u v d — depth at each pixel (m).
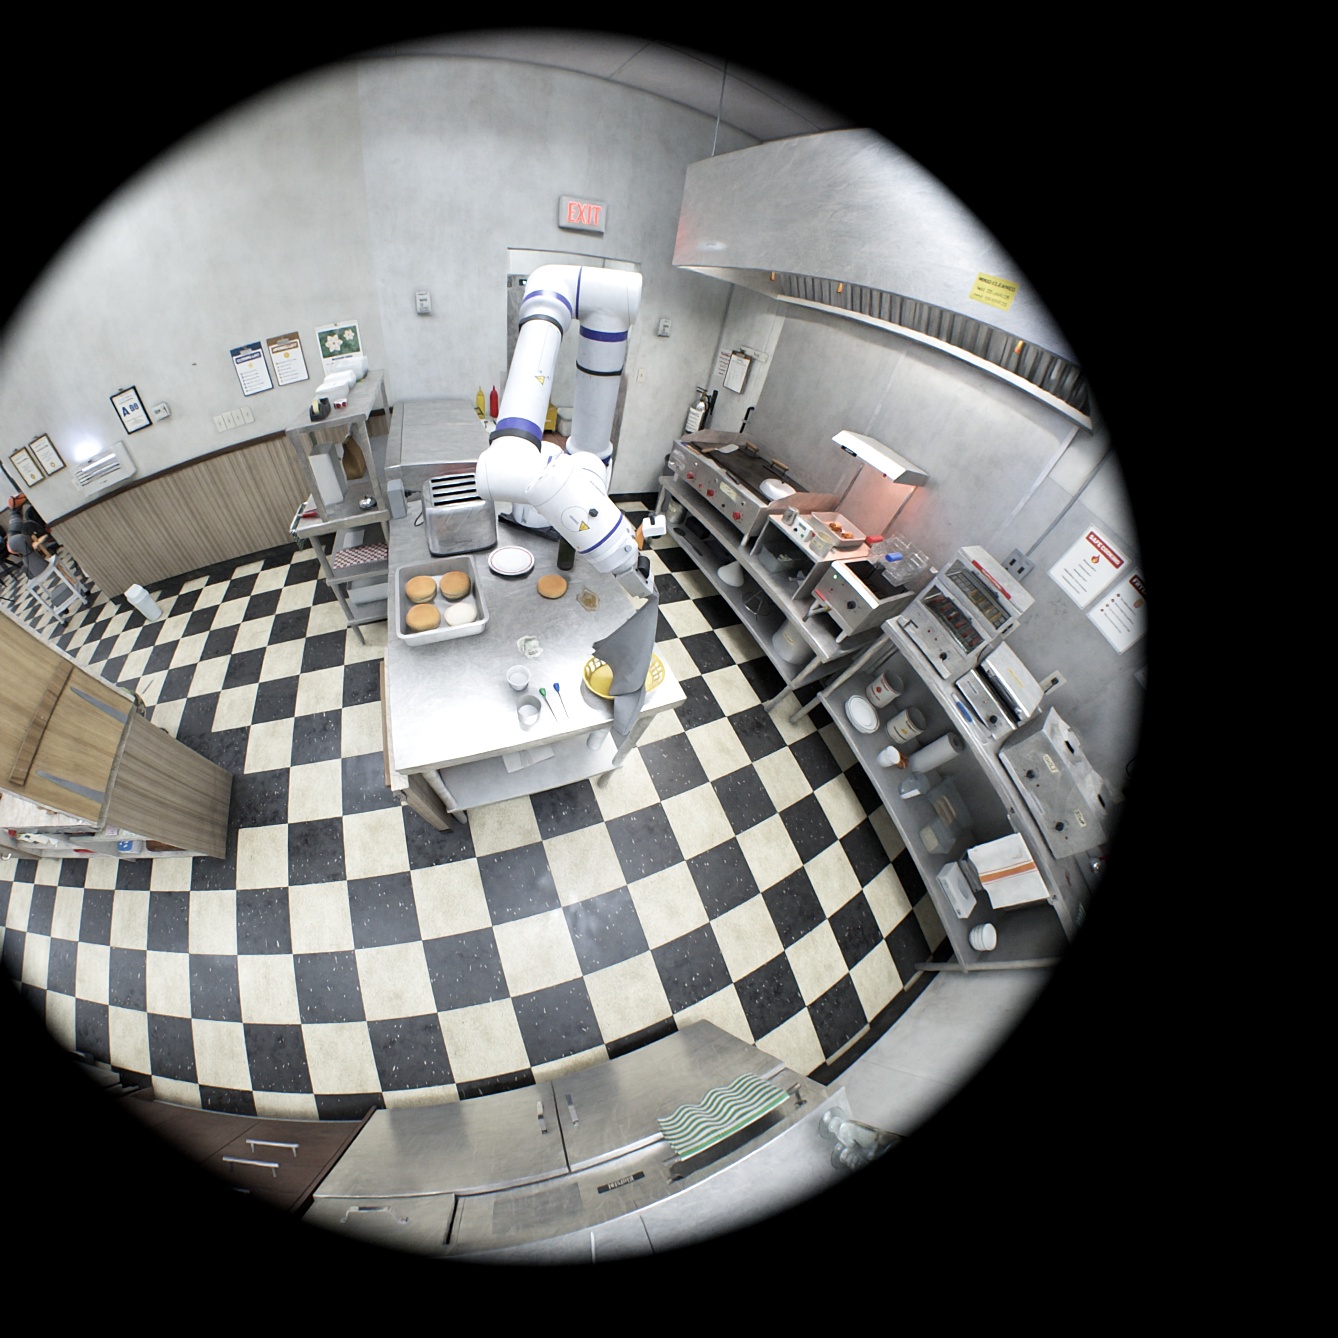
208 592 2.397
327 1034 0.872
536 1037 0.950
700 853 1.419
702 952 1.143
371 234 1.230
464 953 1.153
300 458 1.157
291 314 1.427
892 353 1.061
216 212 0.806
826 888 1.252
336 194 0.990
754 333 1.841
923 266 0.398
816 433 1.712
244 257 1.066
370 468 1.293
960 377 0.800
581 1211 0.248
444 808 1.385
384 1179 0.341
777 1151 0.257
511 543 1.308
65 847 0.851
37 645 0.579
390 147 0.866
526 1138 0.497
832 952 1.055
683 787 1.624
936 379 0.912
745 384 2.112
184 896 1.097
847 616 1.336
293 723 1.748
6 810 0.551
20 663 0.512
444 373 2.034
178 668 1.912
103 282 0.740
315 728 1.742
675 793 1.606
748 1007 0.968
